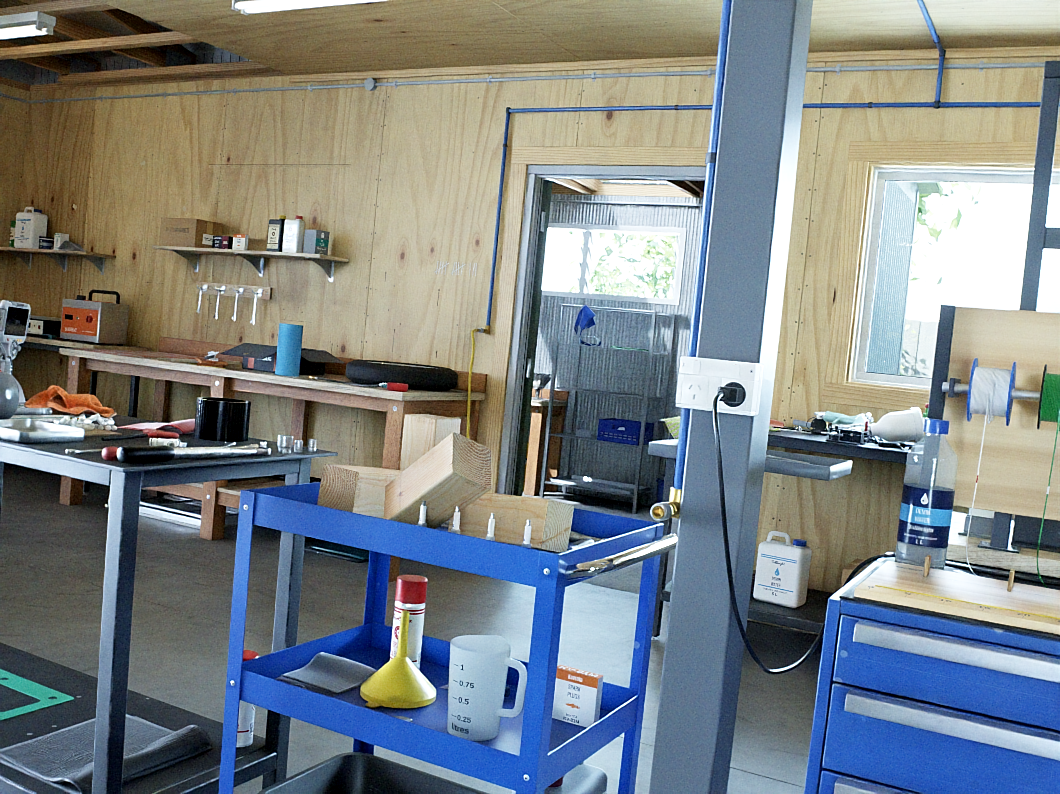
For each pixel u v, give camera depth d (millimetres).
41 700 2481
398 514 1884
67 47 5904
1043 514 1604
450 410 5284
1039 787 1315
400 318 5742
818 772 1450
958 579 1582
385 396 4864
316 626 4107
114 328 6438
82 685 2614
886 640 1381
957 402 1778
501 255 5442
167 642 3717
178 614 4074
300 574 2348
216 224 6272
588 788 1966
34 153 7202
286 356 5274
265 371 5486
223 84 6357
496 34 4881
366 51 5401
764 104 1543
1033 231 1826
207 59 6536
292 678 2100
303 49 5472
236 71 6105
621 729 1988
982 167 4350
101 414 2578
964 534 1990
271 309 6178
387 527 1808
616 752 3110
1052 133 1810
